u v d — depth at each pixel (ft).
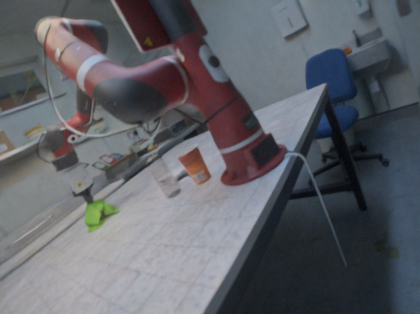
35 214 5.826
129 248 1.921
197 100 2.006
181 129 8.223
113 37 8.915
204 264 1.243
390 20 5.927
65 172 2.898
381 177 5.233
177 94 1.867
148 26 1.700
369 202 4.764
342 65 5.272
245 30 8.219
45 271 2.503
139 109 1.626
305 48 7.532
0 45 5.901
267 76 8.759
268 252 5.120
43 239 4.118
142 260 1.620
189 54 1.802
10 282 2.860
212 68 1.830
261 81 8.985
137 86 1.595
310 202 5.947
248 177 1.922
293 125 2.694
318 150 8.395
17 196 5.591
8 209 5.382
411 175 4.716
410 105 6.714
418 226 3.602
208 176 2.512
